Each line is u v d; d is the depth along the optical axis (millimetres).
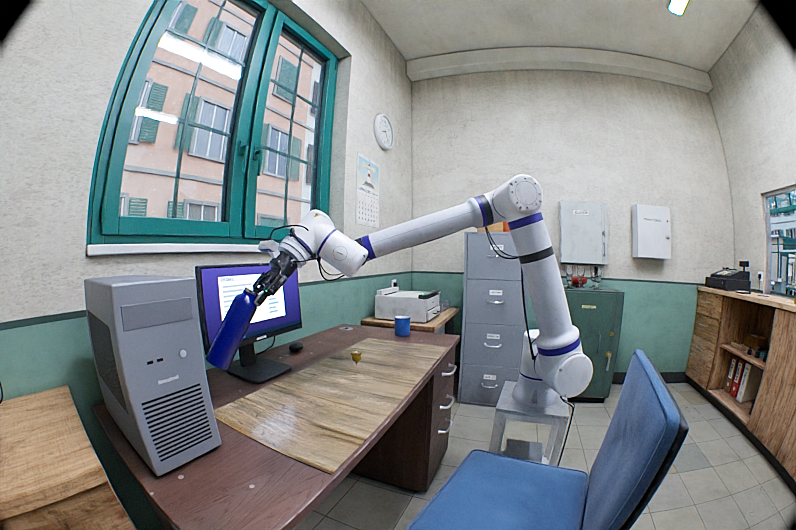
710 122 1458
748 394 1009
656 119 1776
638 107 1840
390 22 1931
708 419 1195
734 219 1493
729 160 1388
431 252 2829
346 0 1466
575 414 1814
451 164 2670
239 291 843
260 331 918
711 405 1340
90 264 523
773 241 3946
